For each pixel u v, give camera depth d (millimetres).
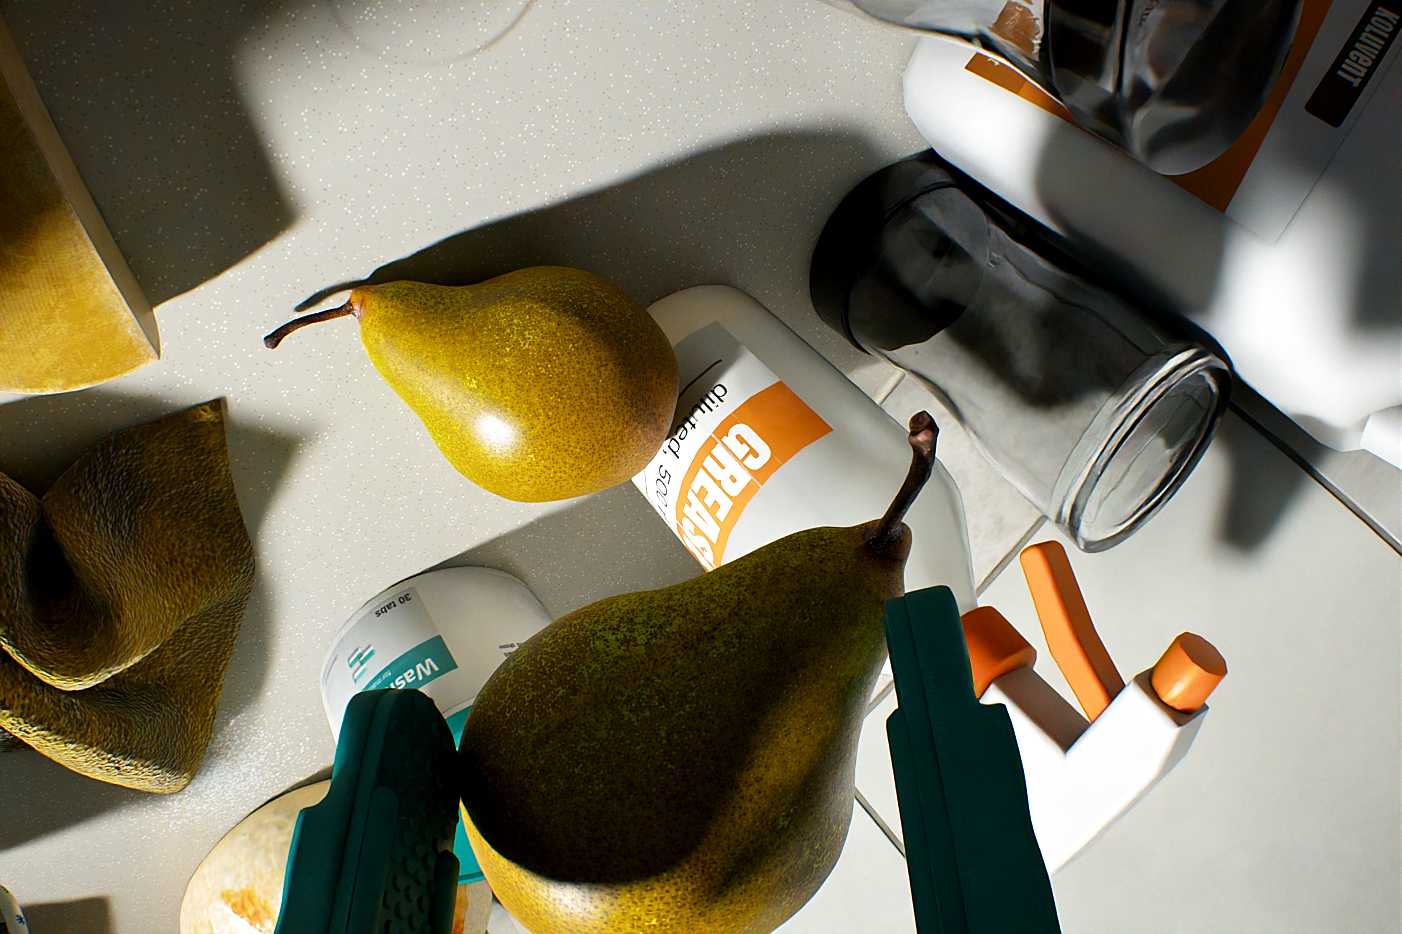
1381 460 341
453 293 294
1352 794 316
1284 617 354
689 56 309
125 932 431
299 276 283
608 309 294
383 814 141
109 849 387
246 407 301
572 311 288
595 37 286
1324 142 242
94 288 217
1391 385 246
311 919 127
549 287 292
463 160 290
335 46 242
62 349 221
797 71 337
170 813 397
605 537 447
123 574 280
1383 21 230
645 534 462
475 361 283
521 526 412
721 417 328
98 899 403
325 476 338
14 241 195
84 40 197
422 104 270
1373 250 229
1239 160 260
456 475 374
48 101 201
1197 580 381
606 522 441
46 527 267
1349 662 332
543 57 281
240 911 391
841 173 382
